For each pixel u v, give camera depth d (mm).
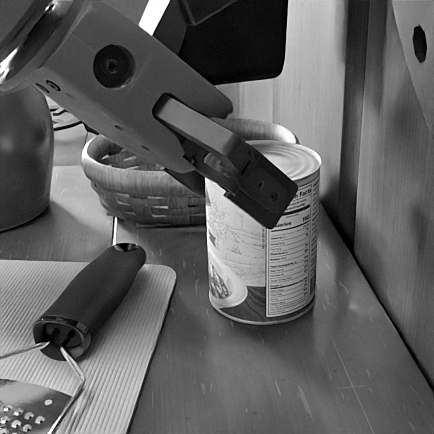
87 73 318
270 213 396
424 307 395
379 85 444
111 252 483
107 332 436
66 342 402
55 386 390
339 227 576
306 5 626
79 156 1137
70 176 688
